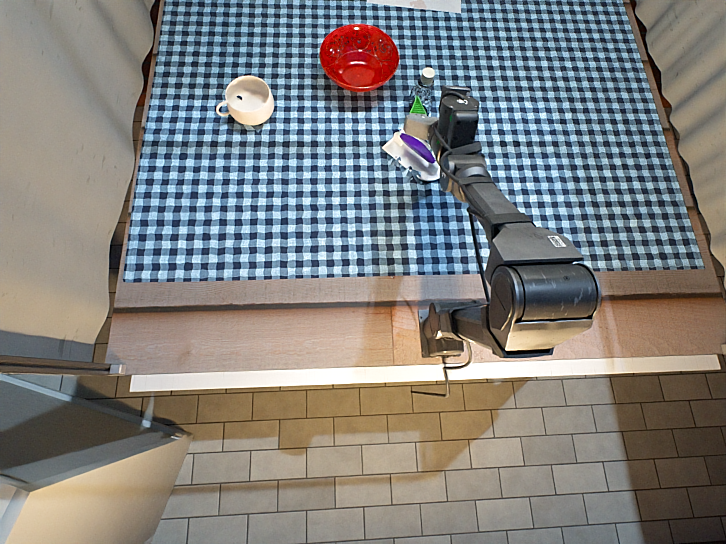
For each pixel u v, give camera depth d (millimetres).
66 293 635
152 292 763
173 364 725
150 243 791
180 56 932
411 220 837
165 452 1171
